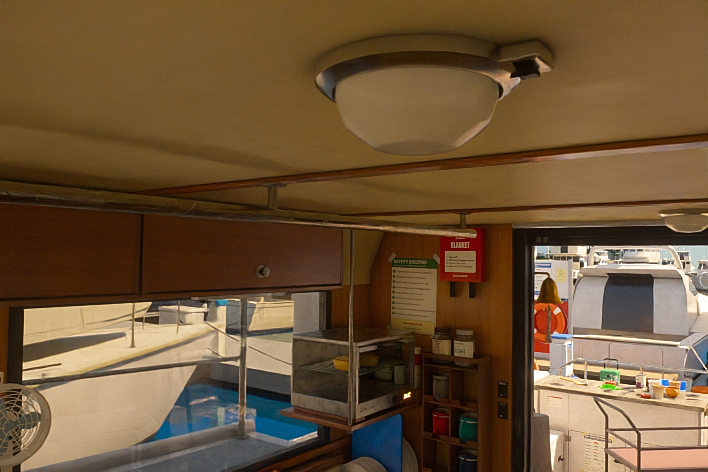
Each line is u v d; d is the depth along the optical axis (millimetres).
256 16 314
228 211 884
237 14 311
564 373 6780
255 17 315
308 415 1951
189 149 713
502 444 2084
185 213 826
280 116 539
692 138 587
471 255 2142
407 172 829
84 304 1468
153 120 560
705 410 4186
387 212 1656
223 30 334
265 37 344
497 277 2123
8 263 1005
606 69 392
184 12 309
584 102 475
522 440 2046
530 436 2073
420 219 1953
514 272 2090
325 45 356
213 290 1388
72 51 369
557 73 402
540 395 4764
